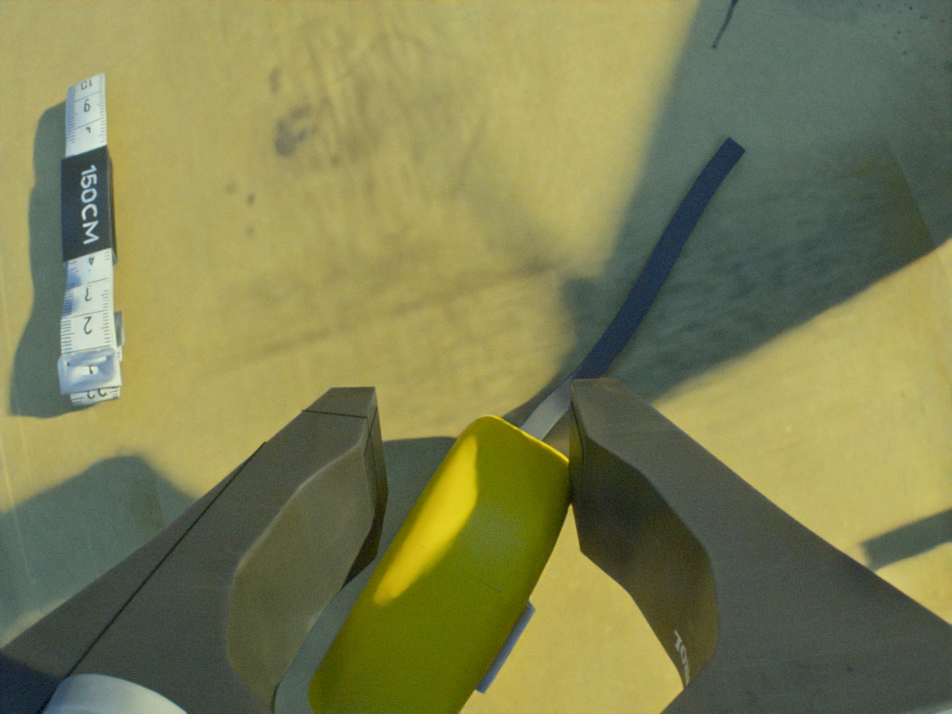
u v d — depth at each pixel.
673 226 0.174
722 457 0.166
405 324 0.174
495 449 0.125
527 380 0.171
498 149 0.182
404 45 0.188
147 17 0.193
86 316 0.159
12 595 0.163
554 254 0.176
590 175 0.180
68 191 0.170
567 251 0.176
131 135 0.186
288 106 0.186
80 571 0.164
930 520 0.162
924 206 0.177
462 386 0.171
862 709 0.057
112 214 0.174
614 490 0.105
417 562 0.108
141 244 0.179
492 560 0.109
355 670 0.105
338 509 0.107
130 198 0.182
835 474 0.165
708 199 0.175
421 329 0.174
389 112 0.184
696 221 0.174
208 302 0.176
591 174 0.180
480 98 0.185
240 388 0.172
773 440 0.167
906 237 0.175
